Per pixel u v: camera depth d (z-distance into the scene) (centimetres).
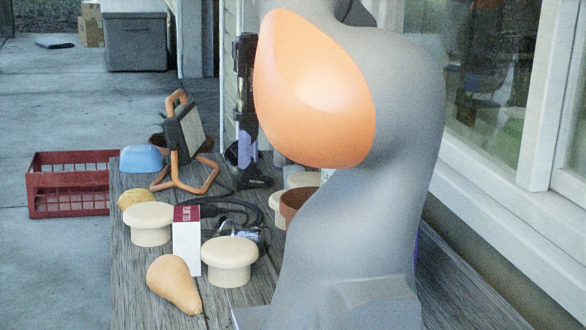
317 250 88.0
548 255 97.9
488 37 741.1
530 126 107.1
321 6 87.1
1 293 282.2
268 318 96.9
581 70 104.1
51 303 276.3
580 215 100.8
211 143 367.0
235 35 347.7
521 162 109.9
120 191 156.9
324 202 91.6
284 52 81.8
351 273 87.1
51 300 278.4
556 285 95.2
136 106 555.8
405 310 84.3
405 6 159.8
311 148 80.7
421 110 83.2
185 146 153.4
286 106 79.4
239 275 118.1
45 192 345.8
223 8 377.3
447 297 118.1
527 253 101.5
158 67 673.7
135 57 664.8
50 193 378.1
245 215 145.0
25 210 359.0
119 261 125.8
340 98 78.6
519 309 108.9
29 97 568.2
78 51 755.8
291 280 91.7
